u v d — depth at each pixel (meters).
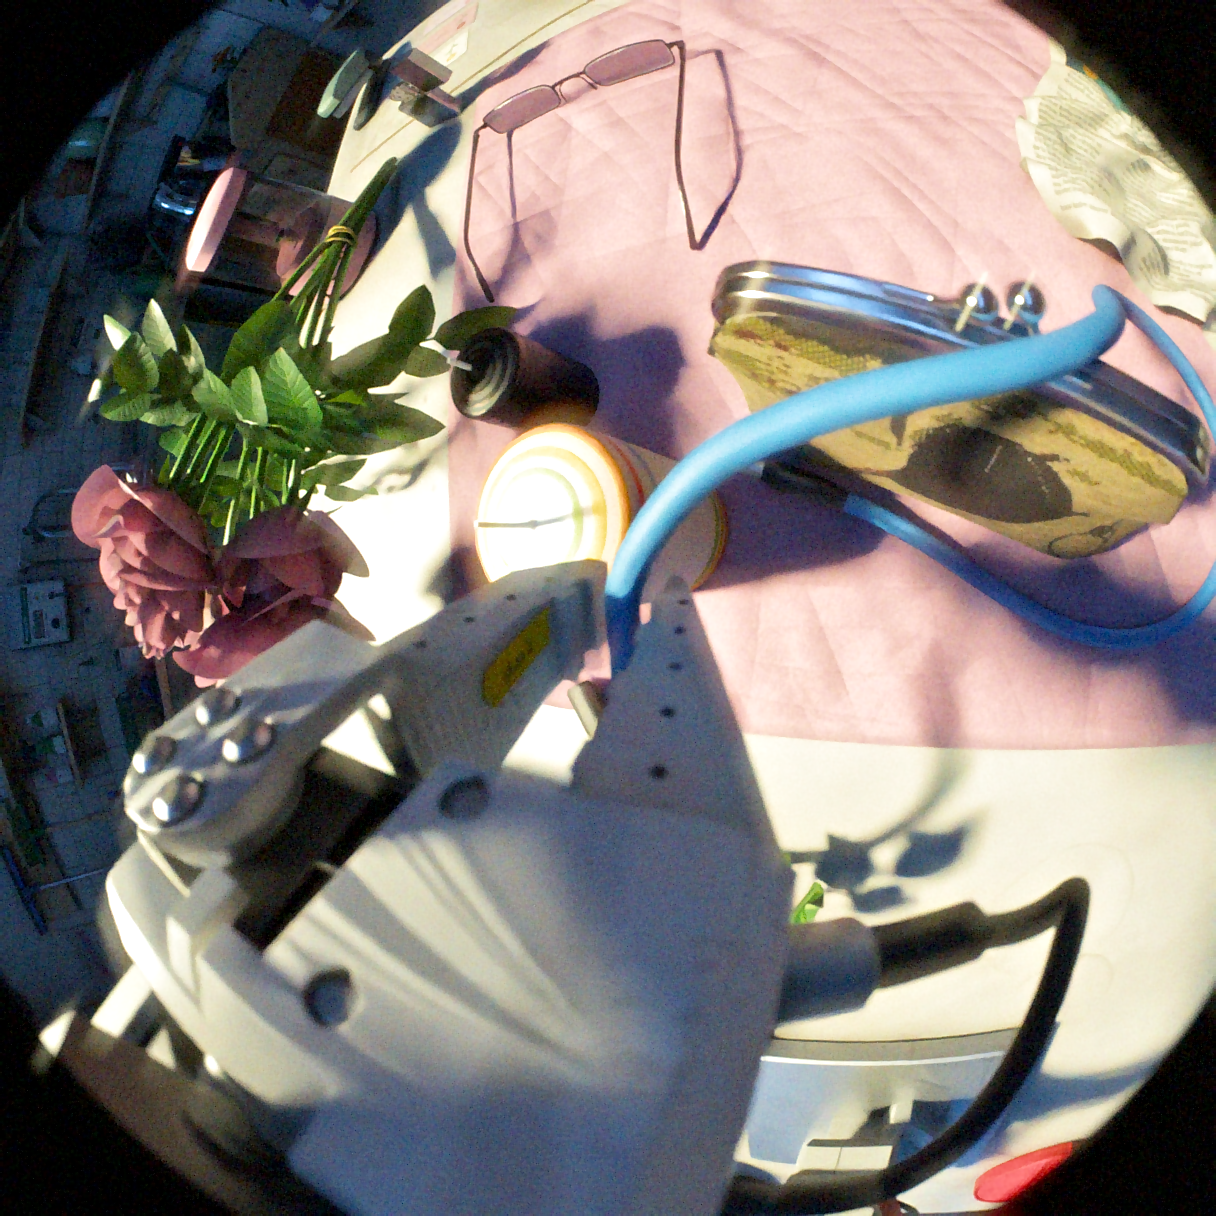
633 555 0.080
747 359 0.095
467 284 0.219
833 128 0.116
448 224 0.225
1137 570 0.091
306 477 0.213
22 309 0.613
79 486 1.070
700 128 0.143
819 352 0.078
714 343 0.099
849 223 0.125
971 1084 0.101
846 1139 0.111
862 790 0.149
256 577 0.149
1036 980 0.105
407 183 0.246
